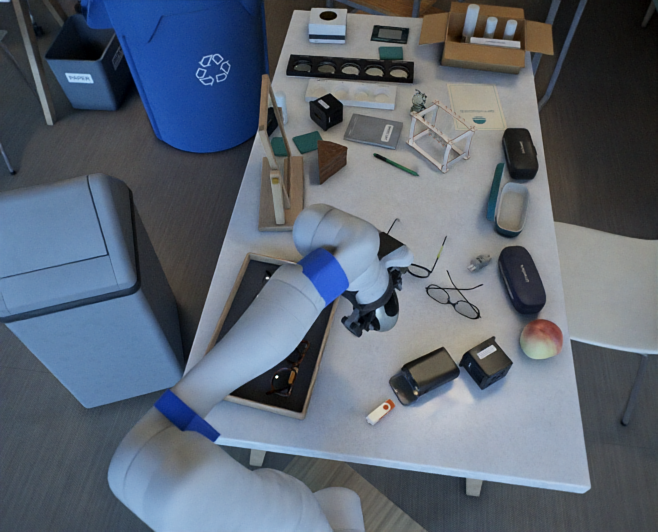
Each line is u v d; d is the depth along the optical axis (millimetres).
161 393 1917
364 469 1763
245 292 1260
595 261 1680
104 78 2630
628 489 1723
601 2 3344
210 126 2474
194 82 2273
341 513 847
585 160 2562
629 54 3036
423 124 1599
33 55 2535
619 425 1840
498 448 1059
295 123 1606
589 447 1799
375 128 1576
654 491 1719
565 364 1159
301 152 1527
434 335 1201
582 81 2902
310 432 1080
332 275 624
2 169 2560
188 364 1166
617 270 1661
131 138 2675
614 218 2358
